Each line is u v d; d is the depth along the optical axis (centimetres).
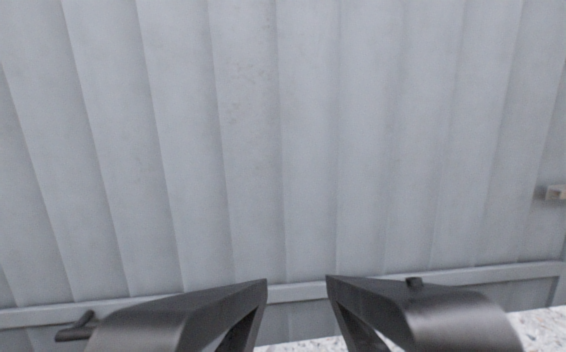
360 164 47.1
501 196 51.7
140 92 40.5
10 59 37.4
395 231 51.5
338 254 51.1
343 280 8.6
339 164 45.9
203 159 44.2
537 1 42.4
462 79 44.7
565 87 46.8
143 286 49.5
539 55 44.8
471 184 50.3
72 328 42.8
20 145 40.9
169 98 41.1
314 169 46.5
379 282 7.3
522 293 59.1
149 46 38.5
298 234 49.7
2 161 41.3
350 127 45.1
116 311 5.1
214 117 42.3
